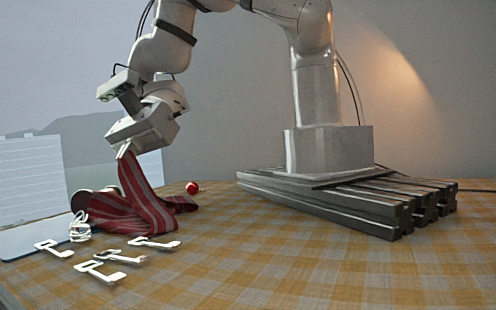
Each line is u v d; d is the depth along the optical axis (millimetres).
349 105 651
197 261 253
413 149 597
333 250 251
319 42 385
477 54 493
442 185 294
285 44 697
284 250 264
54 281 207
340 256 236
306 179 397
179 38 478
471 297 138
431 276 175
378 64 605
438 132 565
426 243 233
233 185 673
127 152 408
